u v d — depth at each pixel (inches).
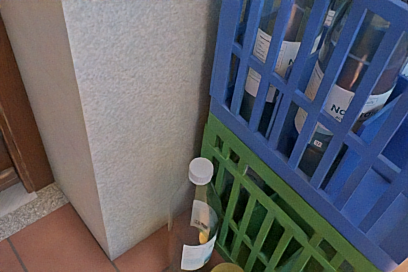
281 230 29.48
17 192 31.52
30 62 20.96
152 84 19.36
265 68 17.02
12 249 28.75
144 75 18.56
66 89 17.82
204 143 24.18
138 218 27.46
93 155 19.77
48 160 30.92
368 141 16.82
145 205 26.93
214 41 20.52
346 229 17.46
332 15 18.66
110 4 14.80
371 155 14.65
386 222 18.25
